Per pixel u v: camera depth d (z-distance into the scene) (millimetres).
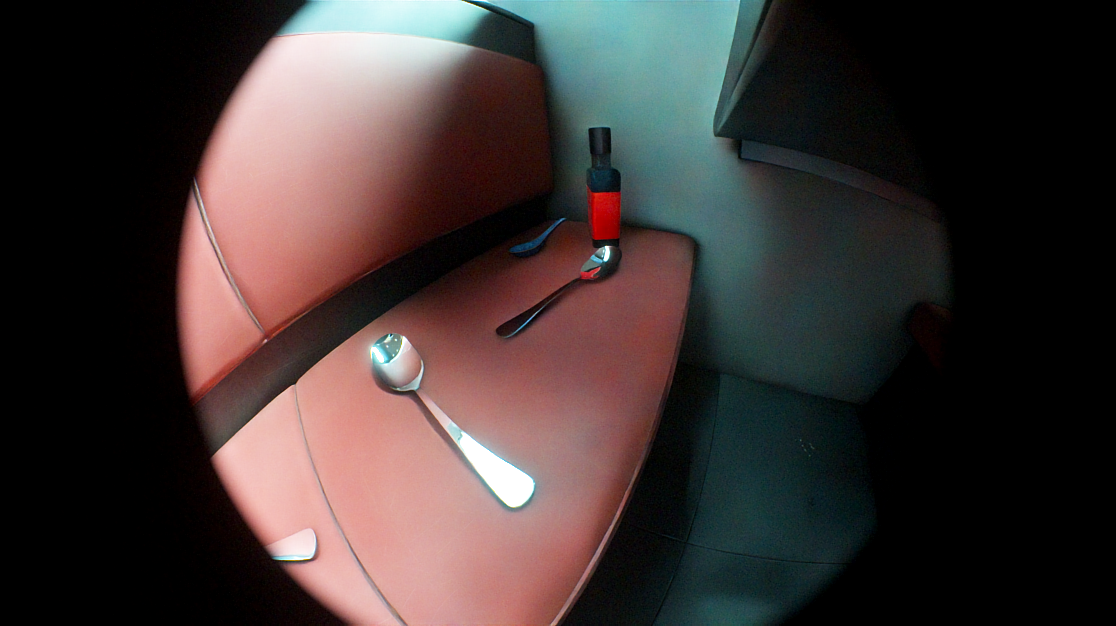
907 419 195
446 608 58
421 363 230
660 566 289
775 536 259
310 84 122
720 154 427
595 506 127
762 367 613
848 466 298
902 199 179
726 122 225
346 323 302
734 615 149
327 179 196
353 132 203
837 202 313
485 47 345
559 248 489
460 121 346
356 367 233
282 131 120
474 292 364
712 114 387
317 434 147
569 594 81
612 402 194
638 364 228
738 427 533
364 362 241
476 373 228
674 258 423
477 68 326
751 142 349
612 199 409
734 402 604
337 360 242
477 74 332
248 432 114
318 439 143
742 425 534
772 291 505
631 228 584
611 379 214
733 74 104
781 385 597
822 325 448
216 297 91
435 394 205
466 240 506
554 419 183
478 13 285
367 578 59
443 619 52
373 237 281
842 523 193
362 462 135
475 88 342
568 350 248
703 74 344
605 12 340
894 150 67
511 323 282
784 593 141
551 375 222
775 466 403
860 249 314
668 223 579
